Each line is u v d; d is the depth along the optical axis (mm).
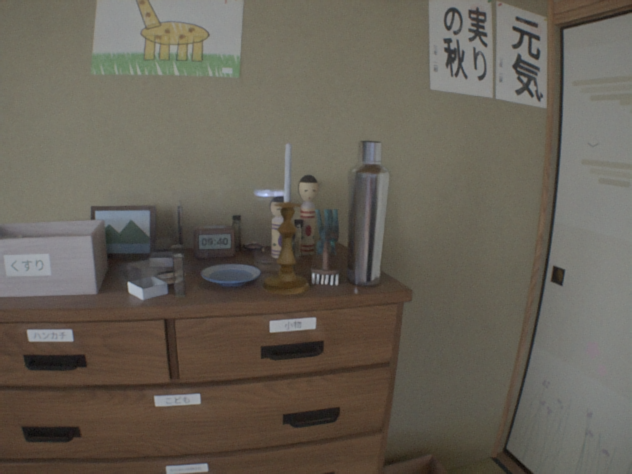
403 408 1415
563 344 1359
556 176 1392
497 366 1505
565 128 1332
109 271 867
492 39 1227
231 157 1091
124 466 735
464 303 1391
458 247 1337
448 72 1206
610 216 1167
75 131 967
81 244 701
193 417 753
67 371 671
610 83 1121
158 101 1011
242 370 760
